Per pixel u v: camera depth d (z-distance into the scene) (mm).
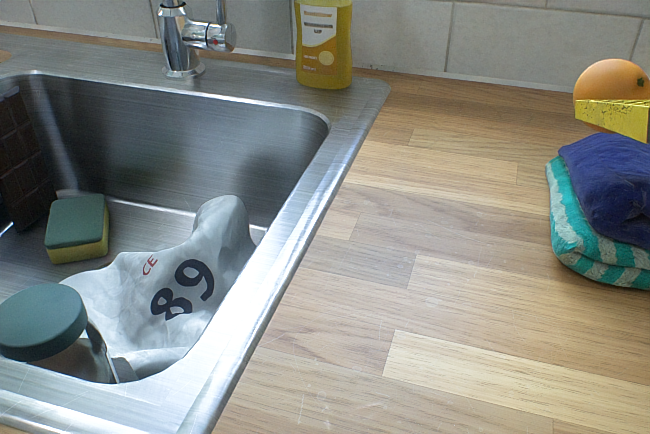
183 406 334
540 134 594
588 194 410
